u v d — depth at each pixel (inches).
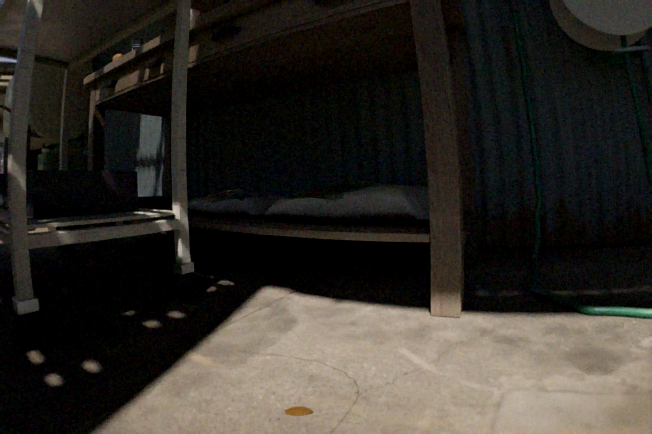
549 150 36.98
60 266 37.31
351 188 36.81
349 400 14.14
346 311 26.09
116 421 11.44
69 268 36.79
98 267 38.65
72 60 46.72
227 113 64.71
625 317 16.37
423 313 24.22
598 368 12.36
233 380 16.13
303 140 55.37
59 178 23.96
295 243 55.58
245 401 14.19
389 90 48.29
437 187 24.20
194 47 39.80
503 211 39.37
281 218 39.71
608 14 26.83
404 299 27.73
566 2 29.21
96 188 26.95
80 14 33.53
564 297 22.20
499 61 40.78
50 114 80.30
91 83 54.97
